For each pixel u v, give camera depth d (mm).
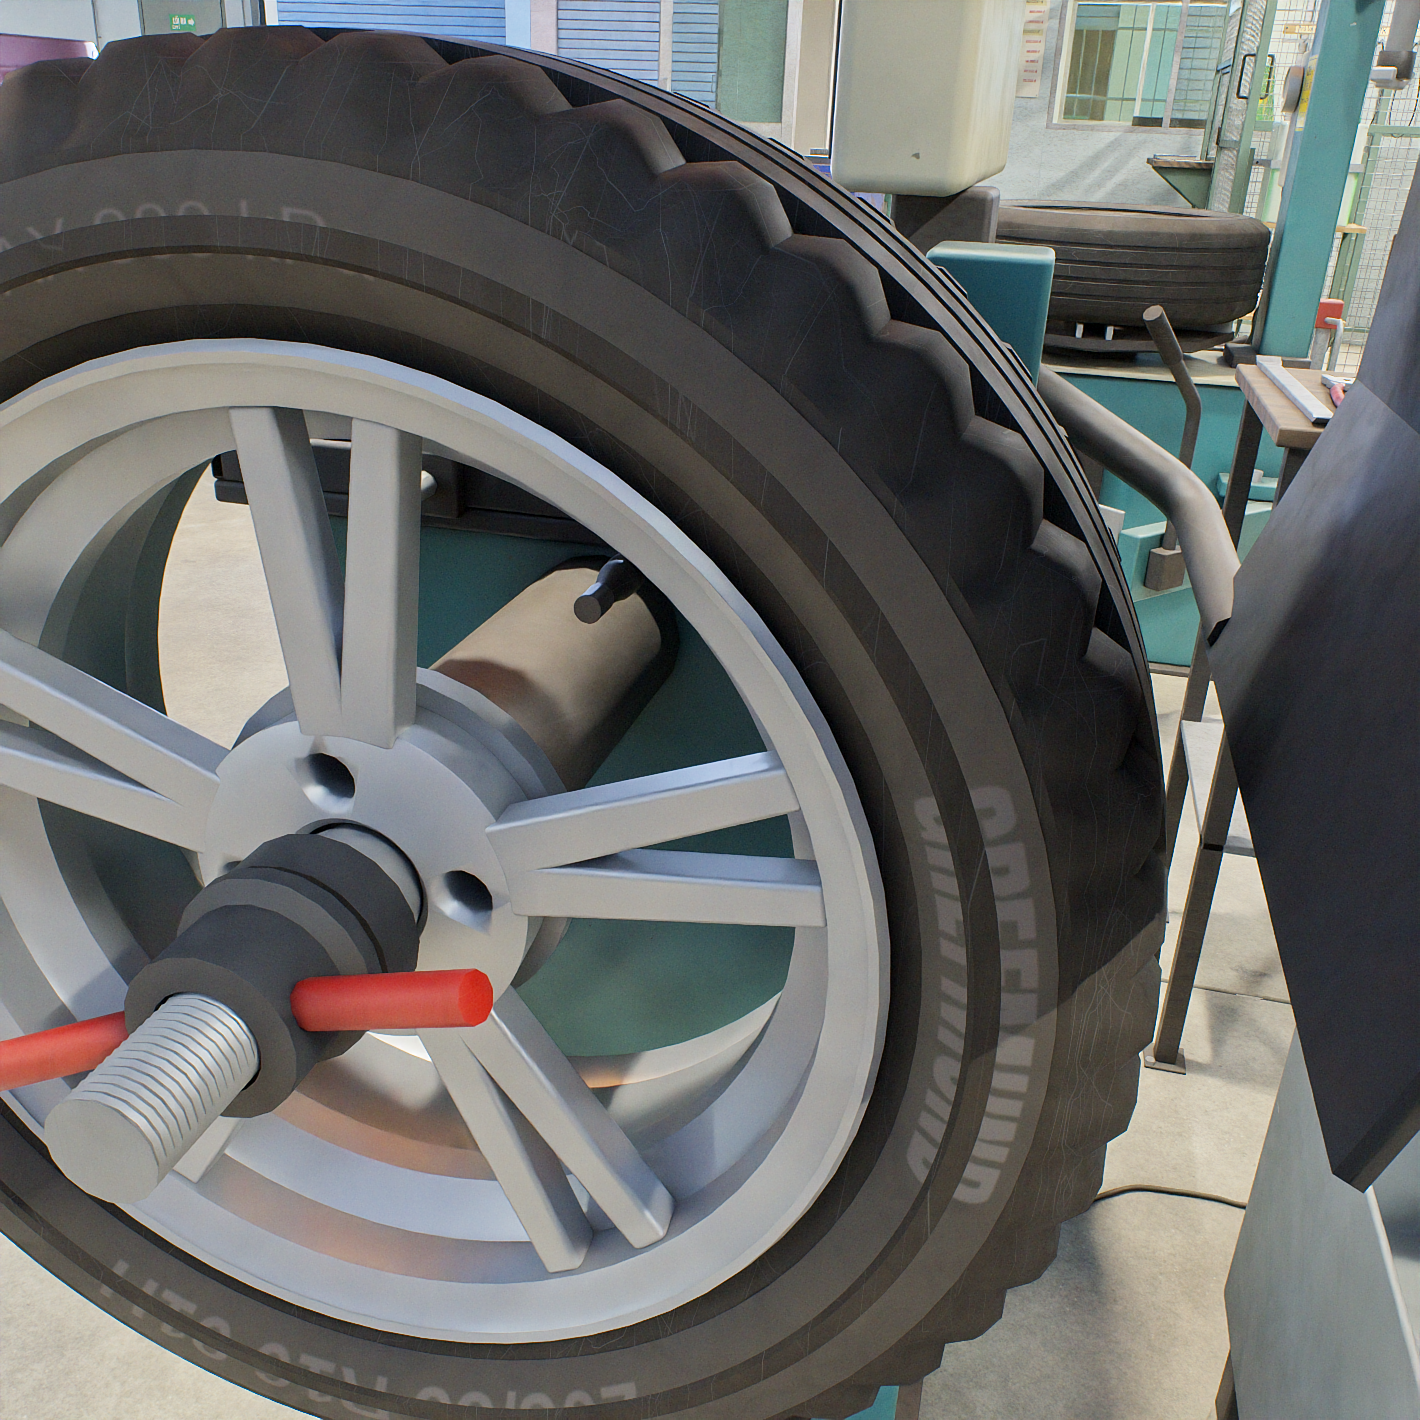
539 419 425
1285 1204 1002
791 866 488
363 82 392
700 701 818
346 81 393
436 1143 675
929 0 639
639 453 413
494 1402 592
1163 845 471
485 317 396
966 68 648
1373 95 7034
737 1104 566
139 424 481
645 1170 569
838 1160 503
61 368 461
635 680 726
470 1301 593
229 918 458
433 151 386
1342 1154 283
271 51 402
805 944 527
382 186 389
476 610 833
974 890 428
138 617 679
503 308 392
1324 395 1458
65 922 626
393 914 494
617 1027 934
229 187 401
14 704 537
